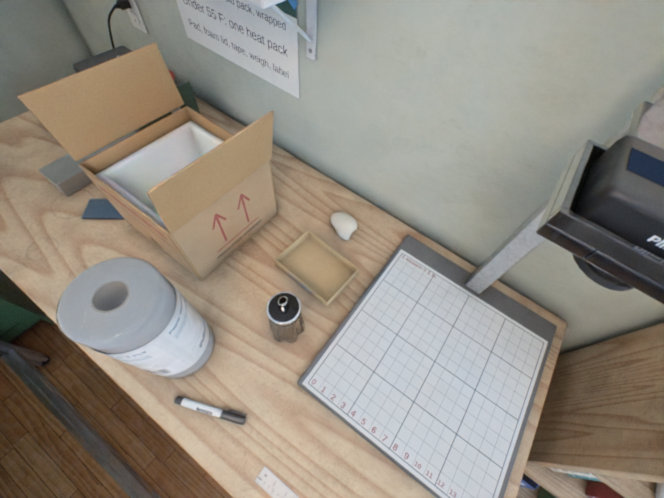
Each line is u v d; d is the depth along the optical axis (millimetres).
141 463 1231
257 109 943
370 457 574
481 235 764
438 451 576
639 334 651
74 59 1319
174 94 697
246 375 623
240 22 746
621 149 229
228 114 1055
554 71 462
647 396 549
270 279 737
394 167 779
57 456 1214
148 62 628
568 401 724
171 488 1202
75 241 732
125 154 667
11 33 1131
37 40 1196
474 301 747
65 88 543
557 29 429
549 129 518
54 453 1217
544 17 428
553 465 659
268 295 716
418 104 625
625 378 616
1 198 770
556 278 720
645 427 518
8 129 888
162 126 702
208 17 797
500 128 564
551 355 717
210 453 551
